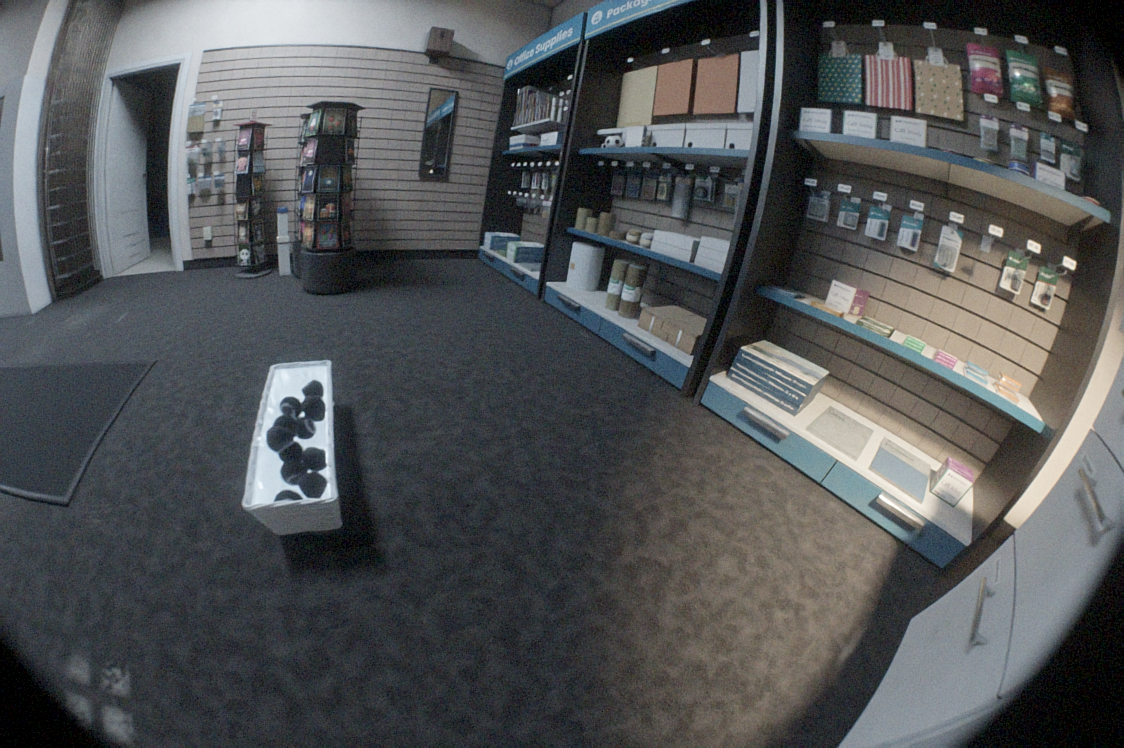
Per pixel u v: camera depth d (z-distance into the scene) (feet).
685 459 3.305
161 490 1.648
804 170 3.602
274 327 4.949
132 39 3.180
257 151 6.294
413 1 6.978
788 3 2.383
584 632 1.525
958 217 1.725
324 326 5.294
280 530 1.763
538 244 9.605
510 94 9.459
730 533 2.317
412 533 2.169
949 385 2.213
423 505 2.456
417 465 2.883
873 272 3.176
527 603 1.732
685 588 1.832
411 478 2.717
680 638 1.425
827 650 0.995
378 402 3.680
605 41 5.847
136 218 6.857
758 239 3.536
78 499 0.992
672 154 5.011
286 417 2.555
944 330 2.300
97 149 4.077
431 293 7.576
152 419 2.310
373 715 0.765
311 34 6.234
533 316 6.949
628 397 4.445
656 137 5.385
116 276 5.831
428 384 4.201
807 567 1.808
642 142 5.431
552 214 7.335
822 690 0.687
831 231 3.622
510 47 8.905
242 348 4.142
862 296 3.058
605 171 7.201
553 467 3.100
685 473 3.095
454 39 8.100
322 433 2.946
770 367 3.585
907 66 1.877
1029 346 1.208
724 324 3.967
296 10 5.625
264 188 7.528
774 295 3.683
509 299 7.799
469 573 1.918
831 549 1.923
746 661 1.139
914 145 1.889
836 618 1.236
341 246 6.688
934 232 2.324
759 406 3.524
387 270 9.008
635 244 5.915
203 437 2.415
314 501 1.725
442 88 8.642
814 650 1.041
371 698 0.874
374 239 9.696
